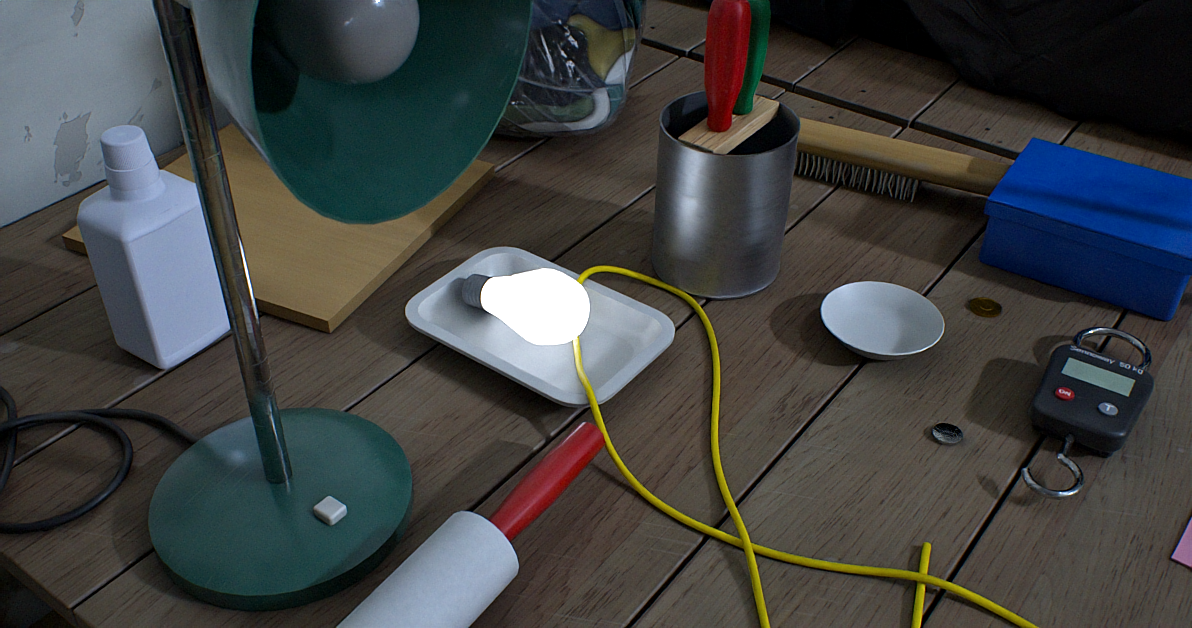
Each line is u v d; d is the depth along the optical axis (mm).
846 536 711
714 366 833
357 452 730
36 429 783
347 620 603
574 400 775
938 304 900
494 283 855
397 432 782
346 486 706
